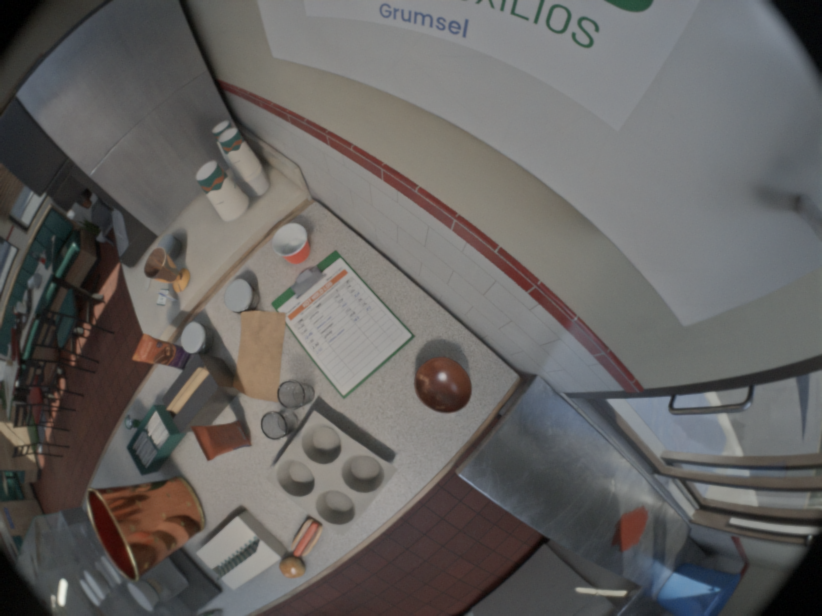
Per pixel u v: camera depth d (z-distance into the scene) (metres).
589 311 0.309
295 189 0.779
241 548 0.420
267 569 0.426
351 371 0.612
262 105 0.508
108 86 0.233
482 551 1.140
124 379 1.344
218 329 0.634
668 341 0.218
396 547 1.153
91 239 1.567
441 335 0.650
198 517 0.431
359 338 0.637
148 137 0.461
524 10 0.051
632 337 0.268
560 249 0.279
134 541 0.191
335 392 0.600
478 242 0.382
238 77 0.473
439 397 0.592
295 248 0.703
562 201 0.230
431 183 0.366
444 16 0.071
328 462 0.511
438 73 0.102
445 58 0.092
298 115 0.451
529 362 0.571
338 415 0.584
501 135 0.110
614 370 0.329
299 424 0.572
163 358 0.496
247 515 0.469
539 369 0.556
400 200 0.465
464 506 1.248
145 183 0.552
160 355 0.483
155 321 0.629
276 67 0.352
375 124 0.339
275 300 0.661
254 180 0.708
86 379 1.280
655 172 0.065
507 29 0.062
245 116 0.673
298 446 0.514
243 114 0.670
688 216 0.063
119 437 0.492
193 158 0.658
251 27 0.273
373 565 1.102
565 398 0.557
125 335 1.456
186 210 0.759
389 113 0.302
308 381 0.605
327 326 0.643
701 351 0.177
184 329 0.571
